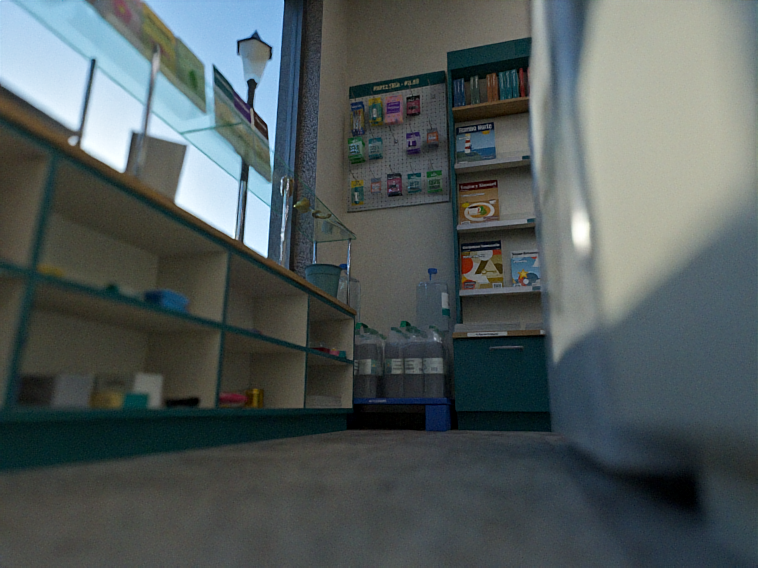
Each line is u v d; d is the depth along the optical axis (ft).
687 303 0.802
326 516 1.420
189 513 1.454
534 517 1.417
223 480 2.112
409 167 9.143
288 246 7.767
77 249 3.444
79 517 1.396
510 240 8.200
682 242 0.806
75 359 3.371
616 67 1.171
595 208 1.567
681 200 0.798
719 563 1.001
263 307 5.710
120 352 3.759
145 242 3.858
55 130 2.523
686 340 0.818
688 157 0.756
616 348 1.387
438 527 1.294
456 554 1.056
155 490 1.852
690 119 0.738
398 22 10.103
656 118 0.897
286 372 5.429
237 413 4.030
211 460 2.905
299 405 5.293
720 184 0.650
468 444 4.265
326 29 9.135
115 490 1.849
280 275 4.946
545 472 2.416
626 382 1.288
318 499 1.683
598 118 1.424
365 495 1.763
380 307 8.660
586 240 1.694
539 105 1.935
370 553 1.061
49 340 3.191
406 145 9.061
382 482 2.072
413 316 8.458
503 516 1.429
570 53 1.869
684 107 0.758
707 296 0.718
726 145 0.625
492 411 6.790
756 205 0.560
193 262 4.122
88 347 3.480
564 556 1.045
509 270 8.012
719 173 0.651
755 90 0.546
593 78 1.459
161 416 3.173
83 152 2.683
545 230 3.244
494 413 6.903
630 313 1.194
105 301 2.856
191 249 4.025
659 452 1.445
